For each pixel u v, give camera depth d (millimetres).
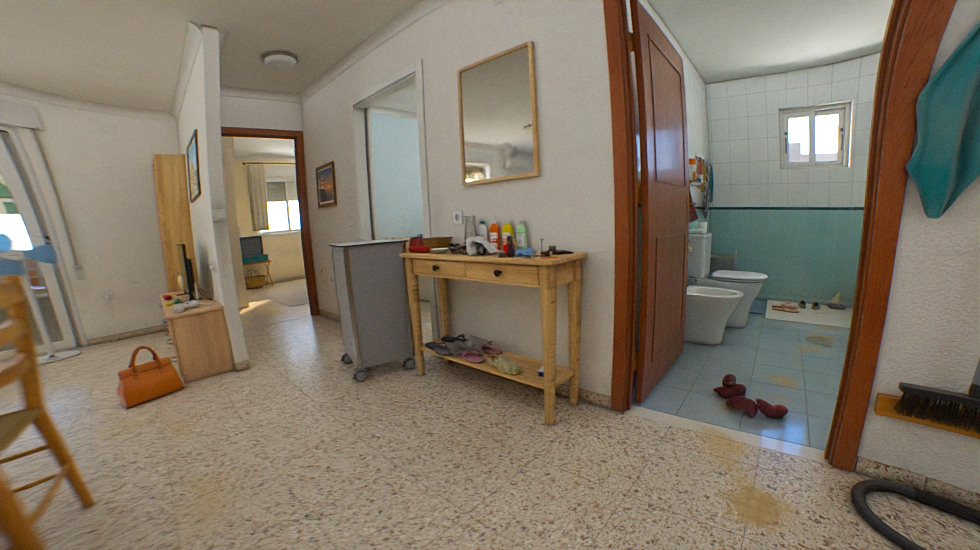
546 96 1746
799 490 1063
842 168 2983
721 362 2216
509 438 1603
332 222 3486
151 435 1534
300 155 3712
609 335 1743
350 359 2567
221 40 2164
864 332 1041
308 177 3749
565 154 1738
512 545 1011
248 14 1960
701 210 3578
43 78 2475
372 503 1201
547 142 1791
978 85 814
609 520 1079
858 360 1061
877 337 1017
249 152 5812
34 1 1772
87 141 2884
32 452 1009
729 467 1246
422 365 2324
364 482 1315
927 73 867
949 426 928
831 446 1170
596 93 1575
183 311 2188
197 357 2230
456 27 2048
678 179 2040
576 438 1567
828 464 1159
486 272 1801
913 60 877
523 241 1939
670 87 1875
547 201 1852
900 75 894
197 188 2572
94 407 1803
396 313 2338
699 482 1195
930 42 859
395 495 1247
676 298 2166
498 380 2217
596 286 1749
